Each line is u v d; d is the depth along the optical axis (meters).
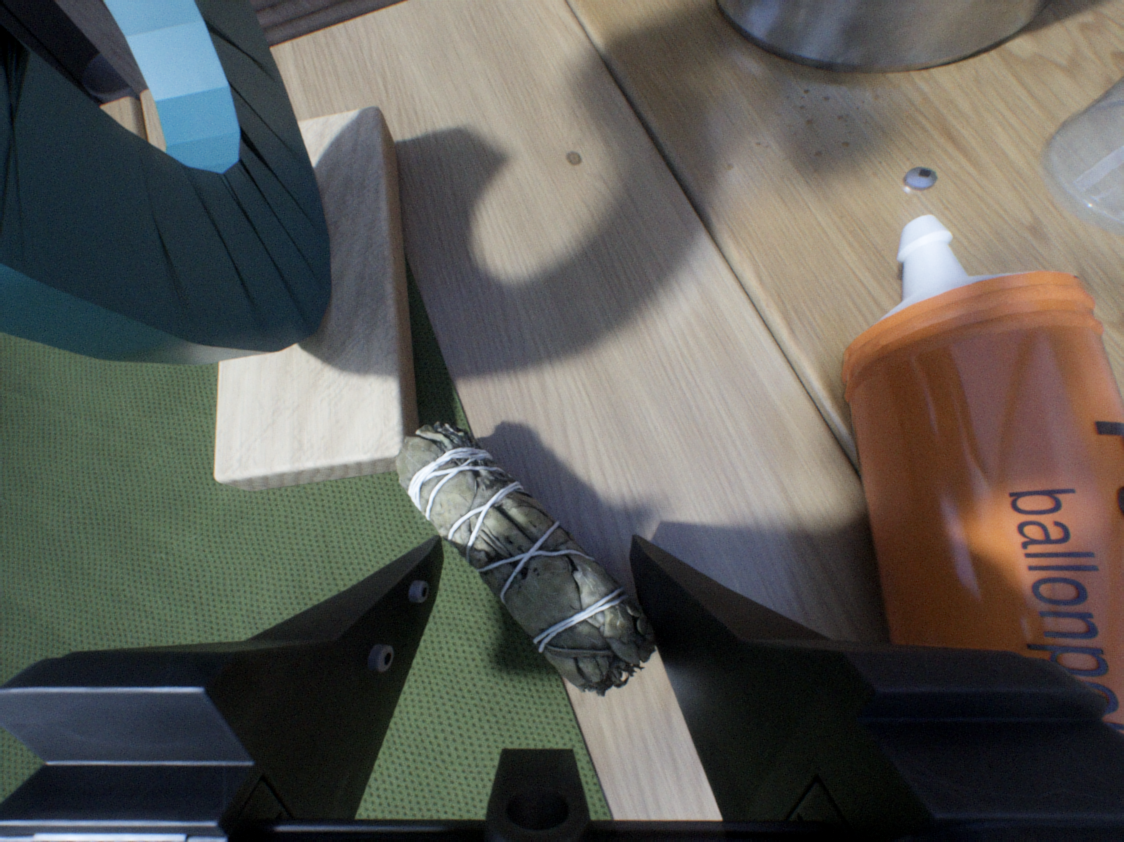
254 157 0.117
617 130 0.180
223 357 0.106
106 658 0.050
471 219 0.177
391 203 0.163
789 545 0.134
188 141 0.113
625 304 0.160
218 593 0.147
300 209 0.138
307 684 0.065
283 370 0.145
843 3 0.158
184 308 0.084
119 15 0.103
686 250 0.163
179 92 0.111
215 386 0.168
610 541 0.140
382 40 0.208
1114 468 0.085
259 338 0.106
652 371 0.153
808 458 0.140
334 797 0.075
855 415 0.125
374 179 0.161
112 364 0.175
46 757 0.054
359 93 0.201
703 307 0.157
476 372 0.159
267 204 0.119
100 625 0.149
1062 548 0.084
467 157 0.185
